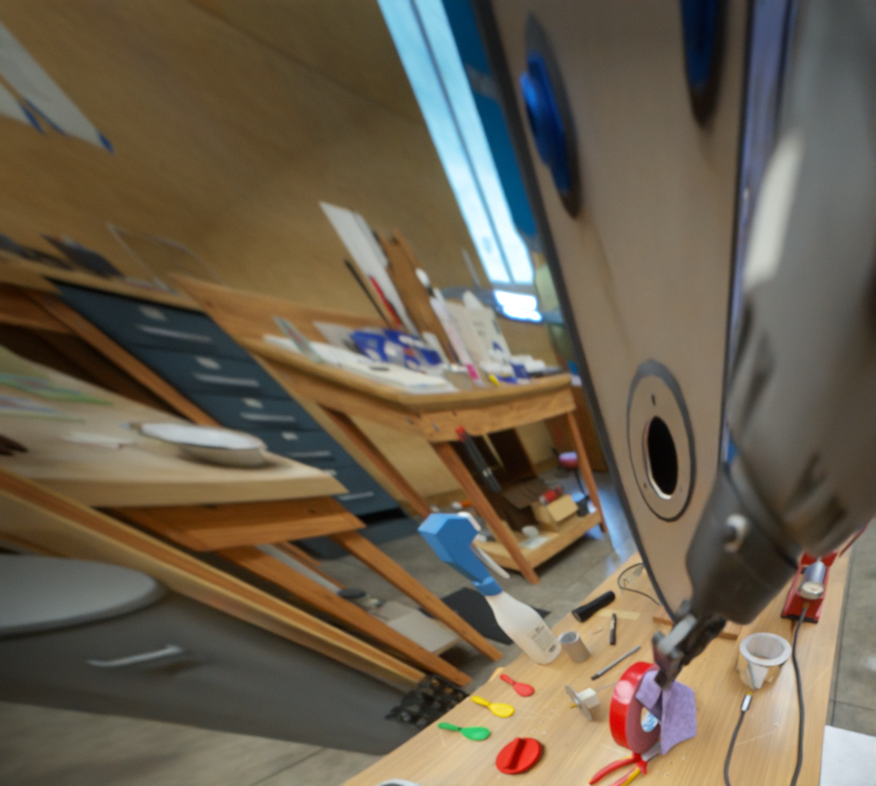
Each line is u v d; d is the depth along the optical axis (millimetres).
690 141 172
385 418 1710
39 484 780
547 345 4130
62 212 2197
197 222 2417
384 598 2234
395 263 1780
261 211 2565
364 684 1205
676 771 346
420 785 324
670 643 156
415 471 3156
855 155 65
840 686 1509
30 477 859
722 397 214
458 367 1787
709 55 159
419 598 1376
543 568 2572
